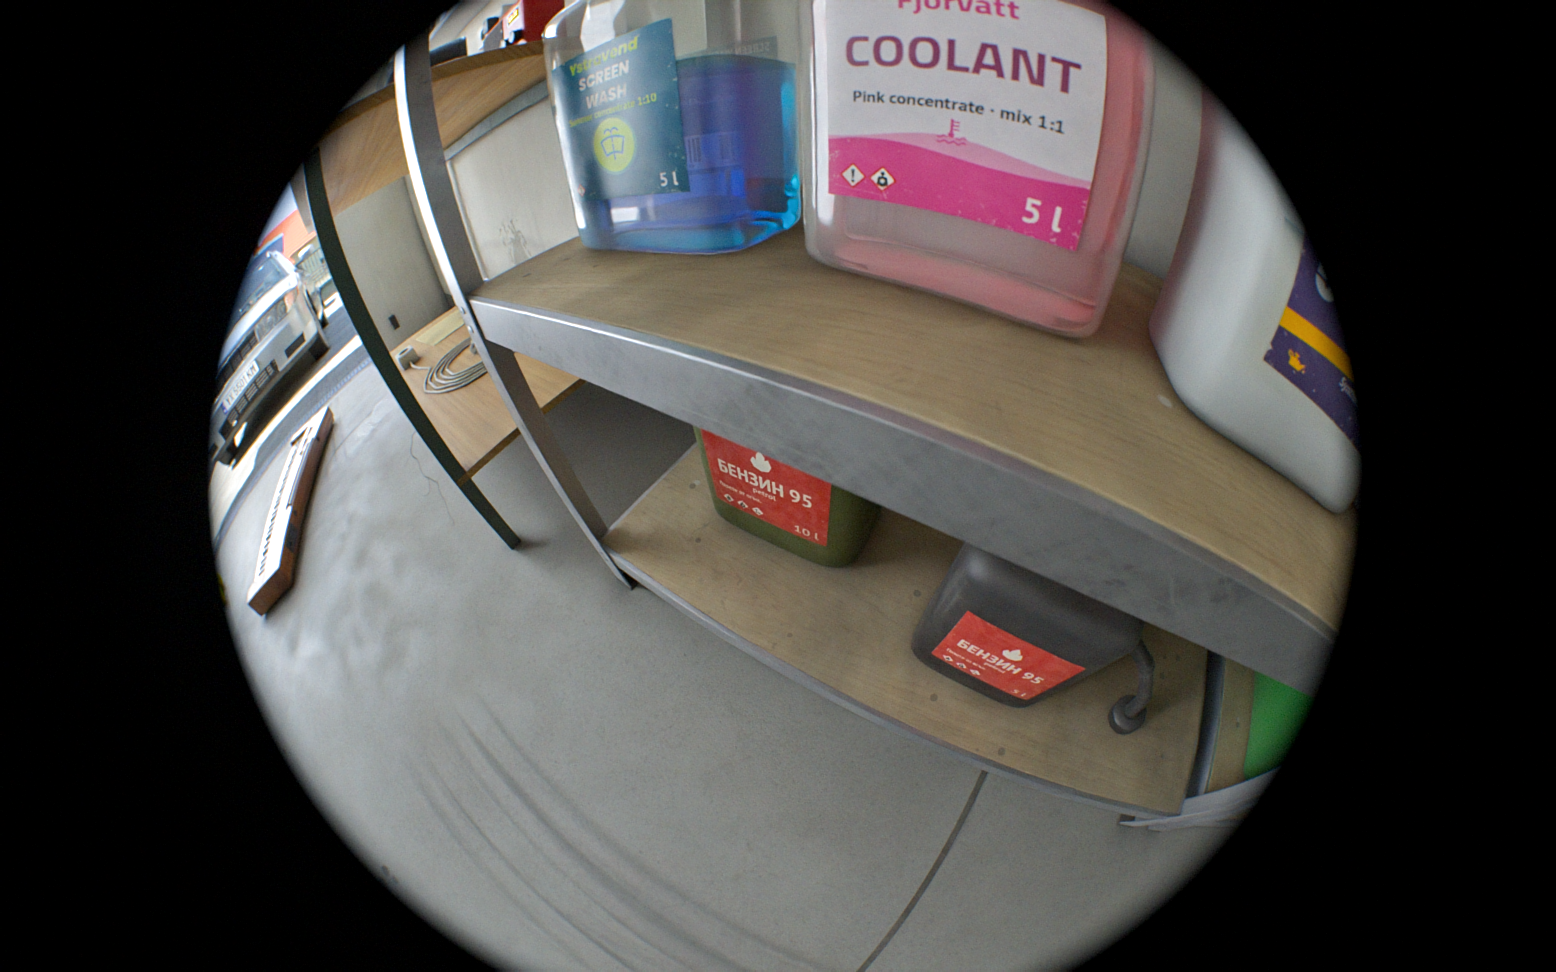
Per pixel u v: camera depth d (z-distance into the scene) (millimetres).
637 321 197
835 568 564
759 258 252
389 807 326
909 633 493
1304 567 74
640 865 371
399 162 540
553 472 451
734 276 230
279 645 463
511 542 722
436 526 770
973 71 106
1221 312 103
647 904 328
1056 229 139
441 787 393
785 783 464
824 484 430
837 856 387
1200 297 118
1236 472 113
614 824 411
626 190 238
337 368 1668
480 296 277
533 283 270
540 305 232
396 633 577
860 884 355
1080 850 322
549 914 285
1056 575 137
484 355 330
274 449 1131
